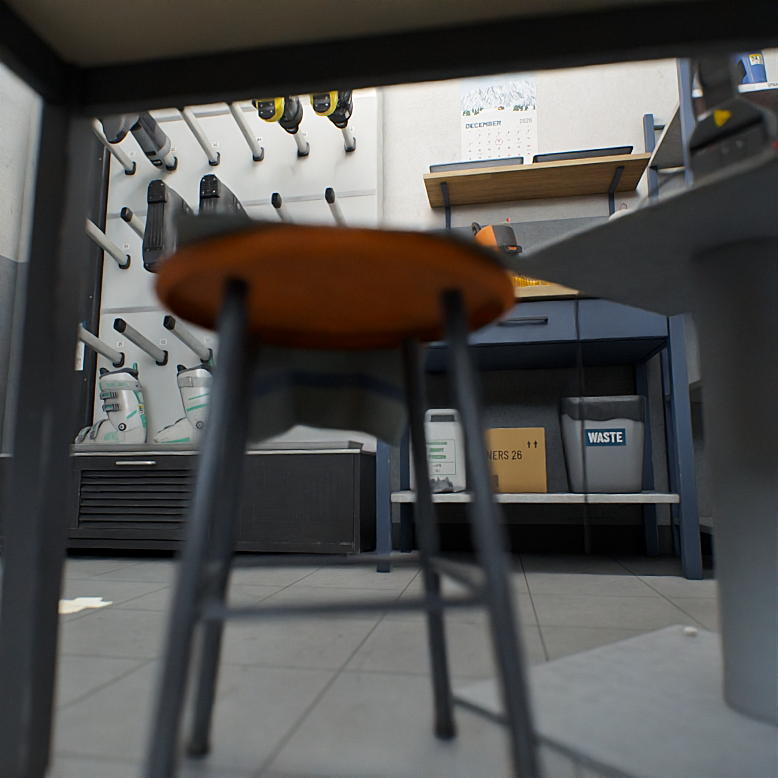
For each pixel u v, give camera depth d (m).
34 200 0.594
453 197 2.258
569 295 1.678
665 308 0.984
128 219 2.097
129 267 2.390
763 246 0.688
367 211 2.235
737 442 0.678
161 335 2.321
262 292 0.554
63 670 0.851
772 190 0.571
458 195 2.242
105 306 2.385
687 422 1.595
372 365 0.720
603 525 2.072
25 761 0.519
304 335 0.706
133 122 2.097
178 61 0.604
